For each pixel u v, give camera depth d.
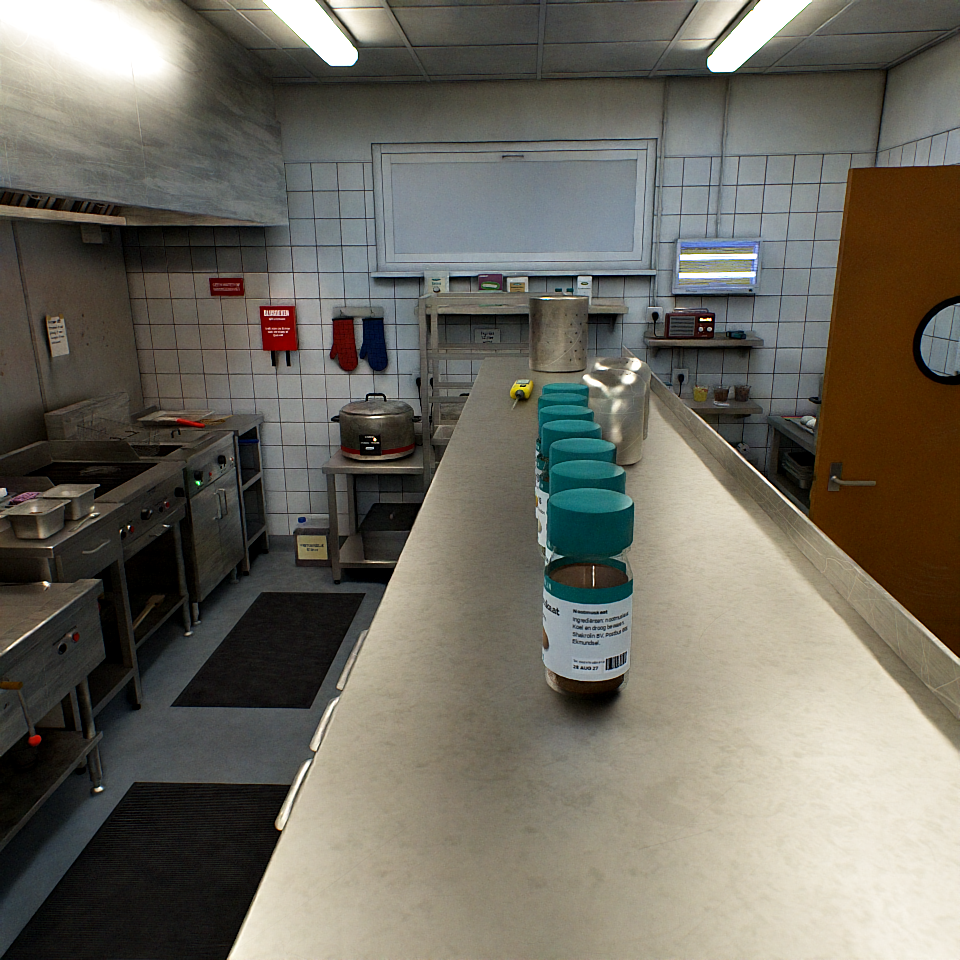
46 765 2.666
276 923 0.262
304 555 4.908
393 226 4.663
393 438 4.486
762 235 4.543
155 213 4.281
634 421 0.811
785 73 4.309
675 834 0.299
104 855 2.575
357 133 4.509
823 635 0.453
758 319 4.670
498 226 4.637
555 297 1.539
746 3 3.120
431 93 4.433
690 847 0.293
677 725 0.368
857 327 2.752
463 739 0.358
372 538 4.571
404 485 5.060
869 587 0.465
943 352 3.668
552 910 0.265
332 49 3.330
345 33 3.363
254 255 4.716
